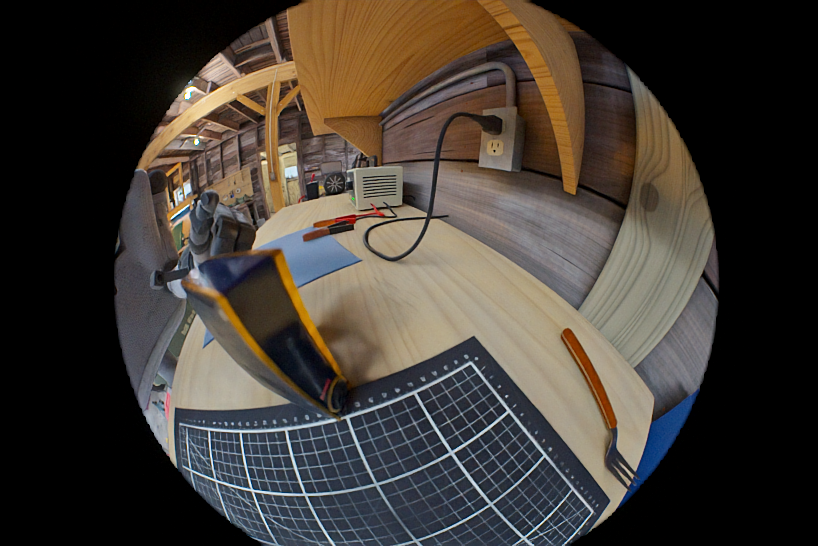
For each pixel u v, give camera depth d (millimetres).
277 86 619
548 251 225
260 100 1021
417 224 383
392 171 443
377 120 602
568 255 193
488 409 91
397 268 231
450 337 146
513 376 112
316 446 63
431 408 94
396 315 165
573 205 161
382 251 270
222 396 61
